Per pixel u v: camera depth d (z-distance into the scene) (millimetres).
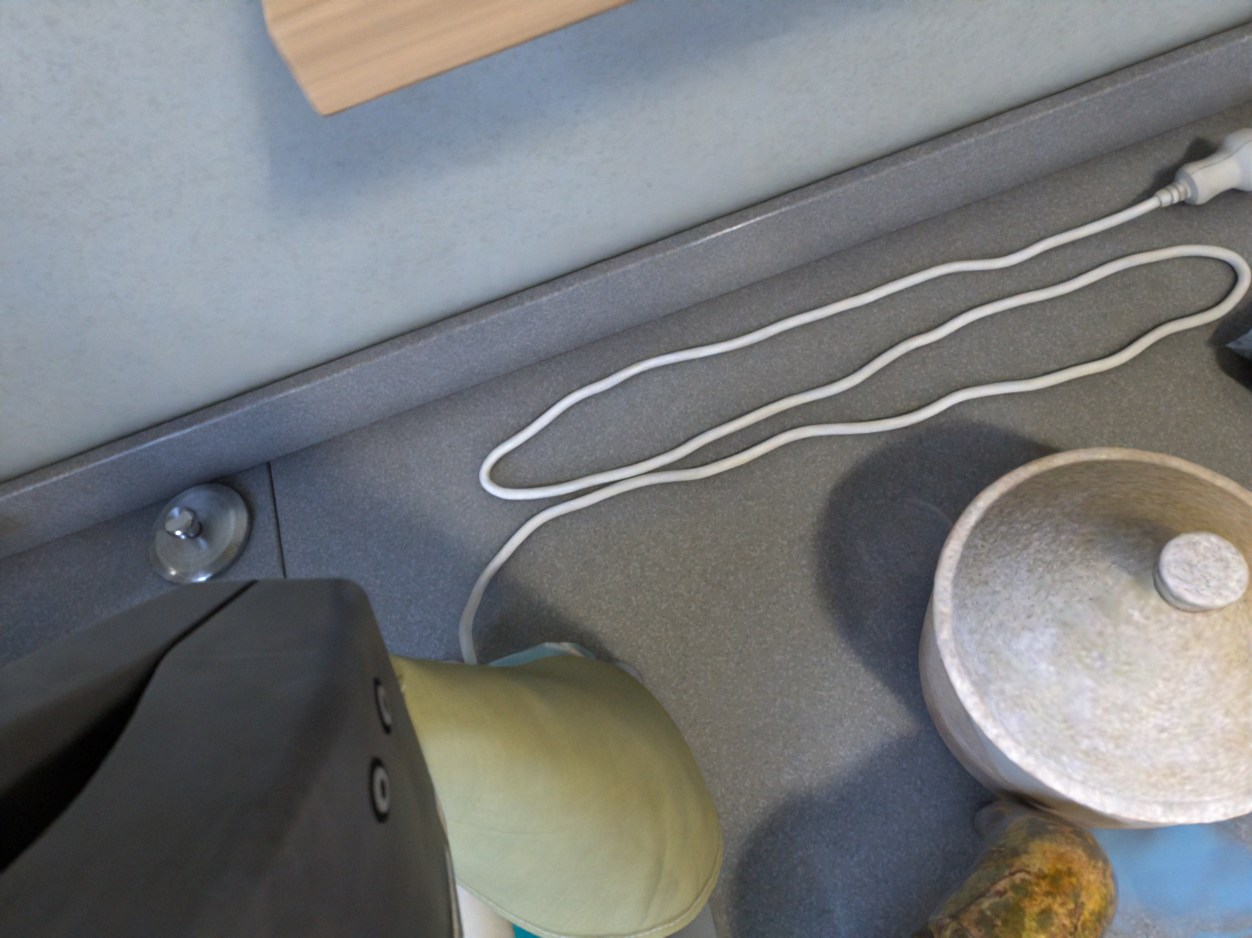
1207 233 537
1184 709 318
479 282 521
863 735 454
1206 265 528
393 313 522
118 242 423
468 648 449
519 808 217
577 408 563
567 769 224
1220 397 494
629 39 412
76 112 364
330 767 100
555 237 508
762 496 517
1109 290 533
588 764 233
